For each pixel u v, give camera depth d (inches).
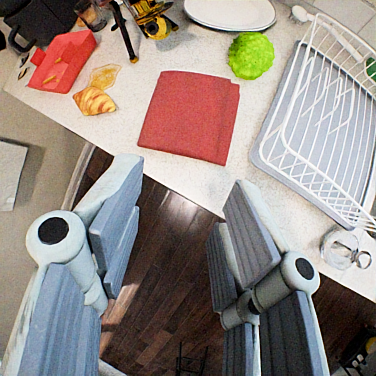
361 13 5.50
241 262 2.28
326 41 9.50
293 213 10.46
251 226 2.24
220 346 46.01
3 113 18.23
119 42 12.25
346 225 9.67
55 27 11.18
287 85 10.31
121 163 2.43
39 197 37.27
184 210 47.58
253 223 2.23
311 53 9.81
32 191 33.98
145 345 49.71
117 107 12.13
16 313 34.36
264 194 10.75
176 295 47.97
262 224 2.14
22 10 6.87
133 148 11.92
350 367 30.48
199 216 47.05
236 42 9.59
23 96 14.30
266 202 10.73
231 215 2.97
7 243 28.84
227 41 10.94
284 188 10.56
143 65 11.87
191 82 10.63
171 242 48.08
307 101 10.10
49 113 13.28
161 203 48.41
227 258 2.96
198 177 11.32
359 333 36.70
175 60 11.52
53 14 9.67
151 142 10.98
